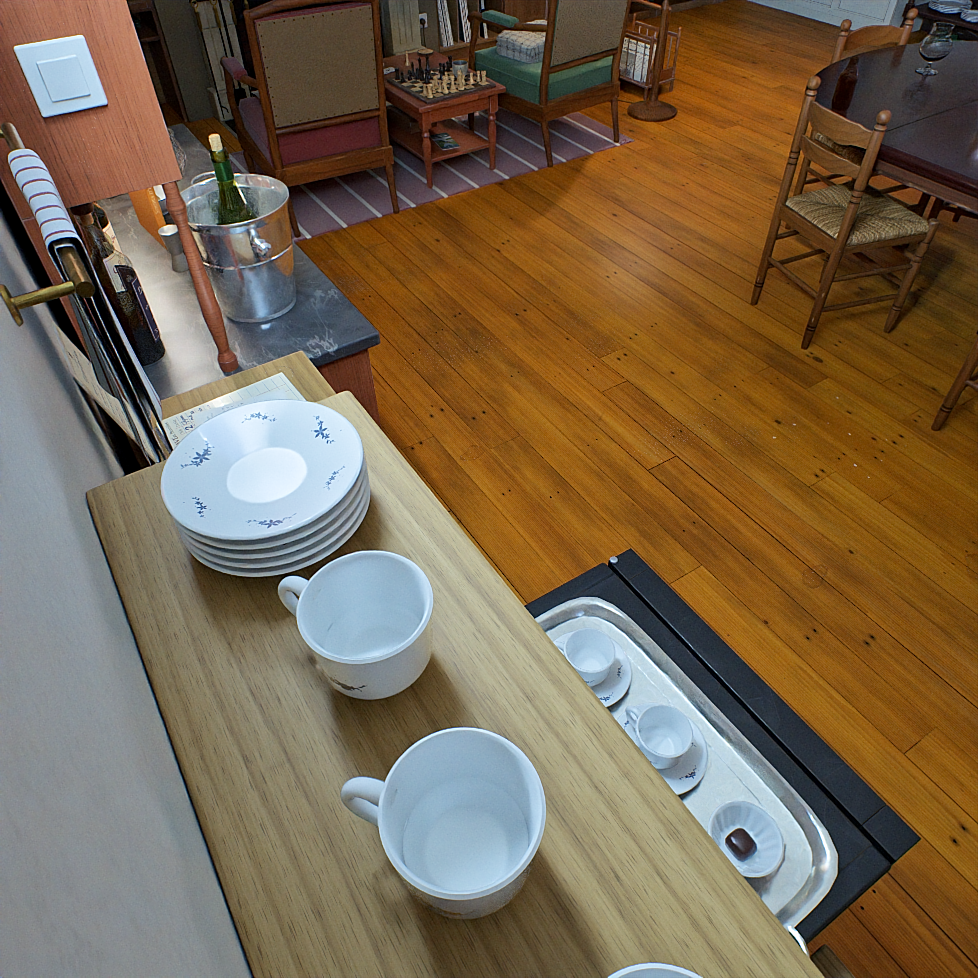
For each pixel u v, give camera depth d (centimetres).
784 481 238.0
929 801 167.7
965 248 337.1
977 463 241.8
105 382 88.2
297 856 32.4
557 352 288.7
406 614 39.3
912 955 147.1
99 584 37.9
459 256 341.7
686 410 263.1
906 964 146.1
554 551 220.0
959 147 231.6
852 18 562.9
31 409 43.0
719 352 286.5
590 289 319.8
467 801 33.0
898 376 273.9
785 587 209.3
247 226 127.4
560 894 31.1
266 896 31.3
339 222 365.9
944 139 236.1
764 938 29.8
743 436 253.1
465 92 366.5
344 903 31.0
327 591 37.1
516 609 41.1
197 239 130.0
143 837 23.2
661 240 348.1
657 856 32.0
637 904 30.8
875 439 250.7
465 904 26.8
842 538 221.2
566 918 30.5
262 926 30.5
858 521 225.6
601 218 364.5
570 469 243.8
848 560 215.4
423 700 37.4
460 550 44.1
